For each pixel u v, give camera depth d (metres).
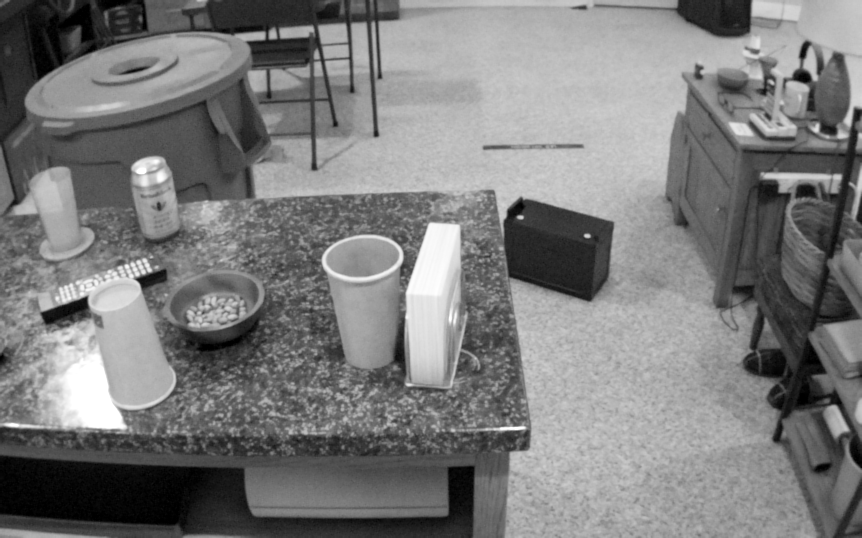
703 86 2.586
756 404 2.155
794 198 2.088
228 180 2.237
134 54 2.264
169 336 1.027
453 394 0.918
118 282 0.899
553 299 2.634
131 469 1.222
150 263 1.137
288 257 1.174
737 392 2.204
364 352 0.945
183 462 0.933
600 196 3.199
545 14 5.467
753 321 2.476
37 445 0.901
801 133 2.266
